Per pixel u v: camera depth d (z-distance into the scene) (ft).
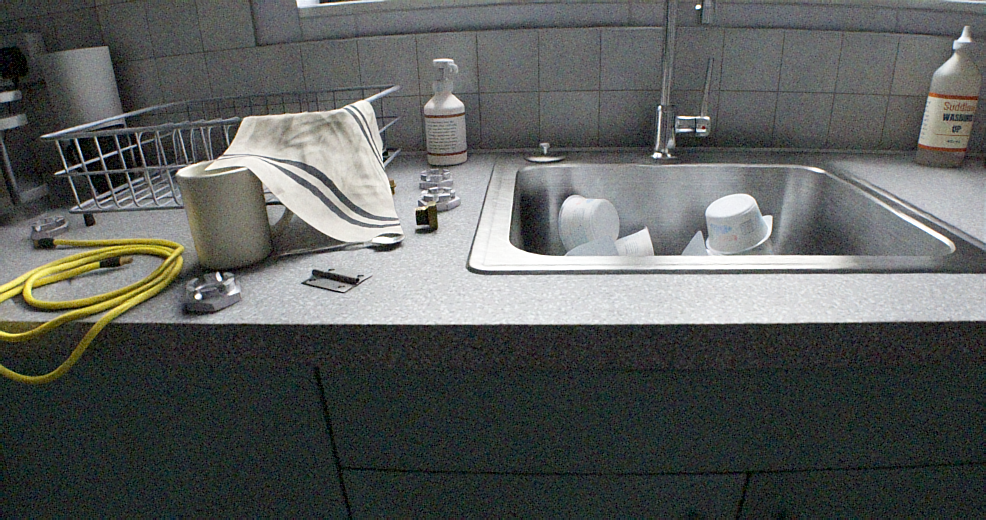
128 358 1.517
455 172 2.801
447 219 2.133
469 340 1.409
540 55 2.954
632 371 1.570
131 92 3.165
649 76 2.959
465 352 1.425
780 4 2.779
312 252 1.880
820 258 1.658
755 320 1.347
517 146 3.176
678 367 1.403
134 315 1.501
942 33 2.748
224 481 1.882
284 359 1.475
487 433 1.699
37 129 3.296
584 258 1.719
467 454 1.740
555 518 1.838
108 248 1.966
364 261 1.787
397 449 1.752
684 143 3.099
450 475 1.784
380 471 1.801
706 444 1.666
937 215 2.024
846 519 1.774
